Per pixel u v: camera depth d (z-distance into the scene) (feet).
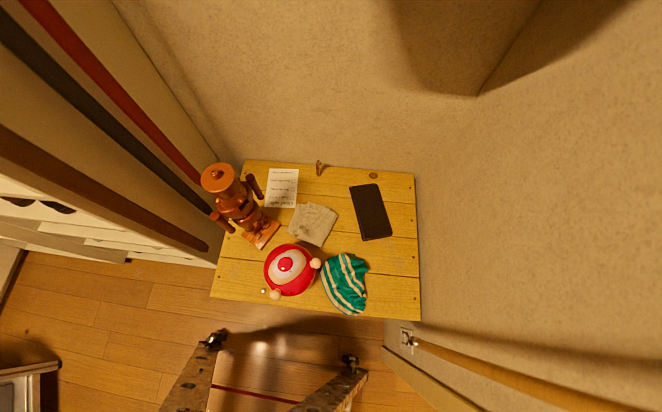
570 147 0.876
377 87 1.631
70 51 0.955
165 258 3.574
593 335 0.722
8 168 0.874
